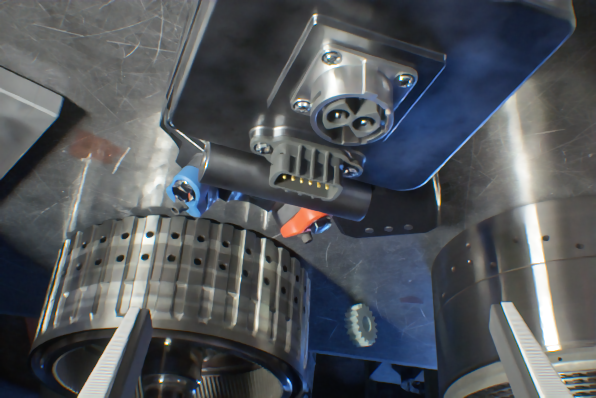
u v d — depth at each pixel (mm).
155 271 558
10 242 643
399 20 227
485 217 566
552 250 519
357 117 239
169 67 444
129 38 426
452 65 242
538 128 473
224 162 287
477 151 497
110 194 569
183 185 334
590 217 523
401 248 614
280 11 226
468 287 558
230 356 691
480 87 250
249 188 292
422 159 286
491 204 550
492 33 229
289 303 605
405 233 530
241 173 289
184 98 263
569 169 508
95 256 577
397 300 699
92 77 456
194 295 547
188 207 351
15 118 466
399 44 233
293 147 272
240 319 553
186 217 591
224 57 244
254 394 685
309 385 1784
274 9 225
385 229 525
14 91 450
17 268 685
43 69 453
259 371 693
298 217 357
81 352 671
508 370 130
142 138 506
